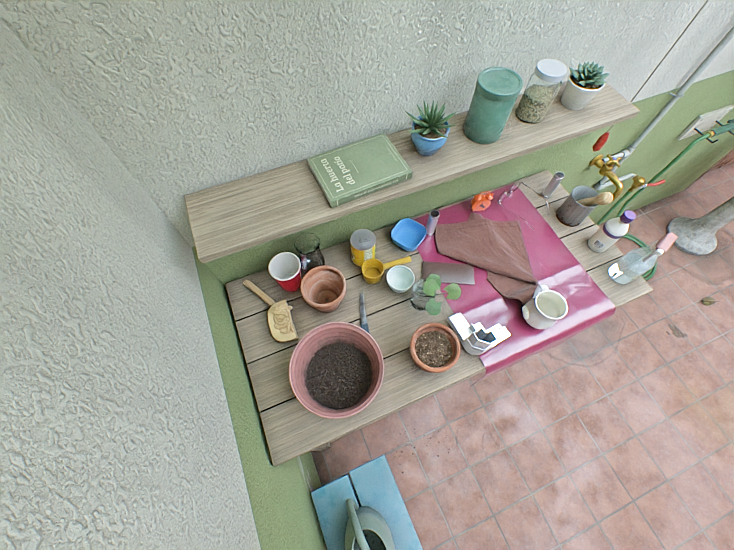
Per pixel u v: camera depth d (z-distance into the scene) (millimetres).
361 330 903
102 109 556
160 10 483
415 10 625
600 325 1924
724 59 1185
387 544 970
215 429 613
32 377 282
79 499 283
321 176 740
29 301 308
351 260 1116
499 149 809
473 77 808
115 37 488
